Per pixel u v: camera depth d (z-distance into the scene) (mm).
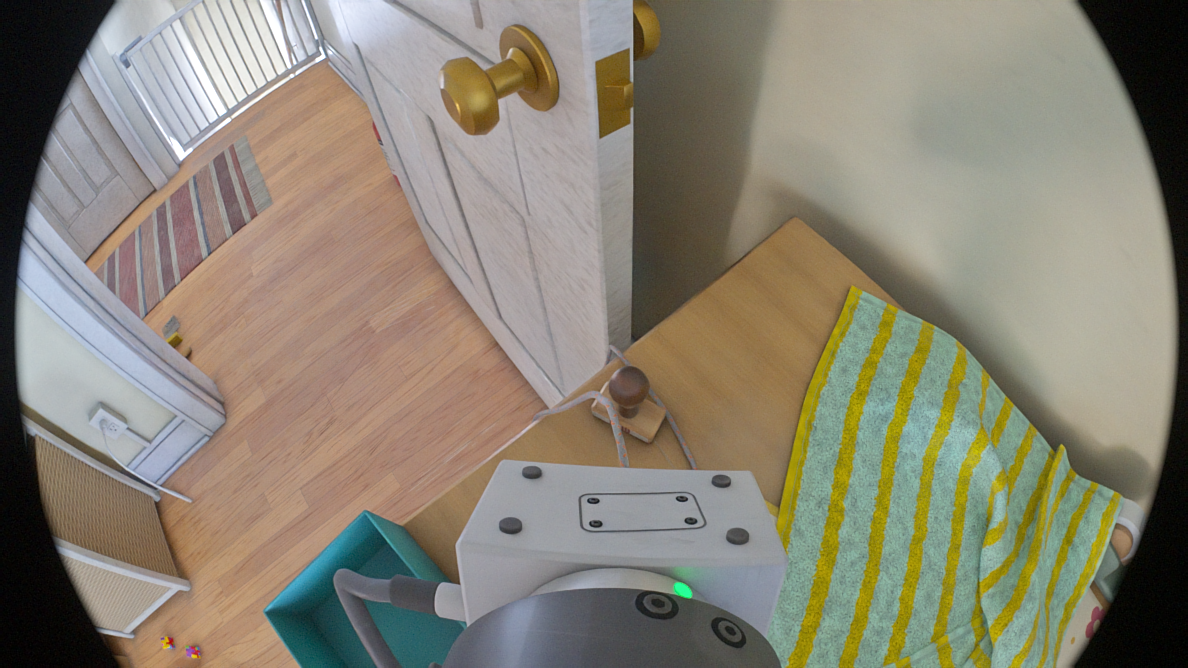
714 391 372
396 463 1128
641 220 776
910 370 342
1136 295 206
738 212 580
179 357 1073
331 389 1225
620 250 409
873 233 428
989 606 252
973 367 345
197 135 1795
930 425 320
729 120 495
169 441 1051
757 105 450
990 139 269
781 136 451
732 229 609
